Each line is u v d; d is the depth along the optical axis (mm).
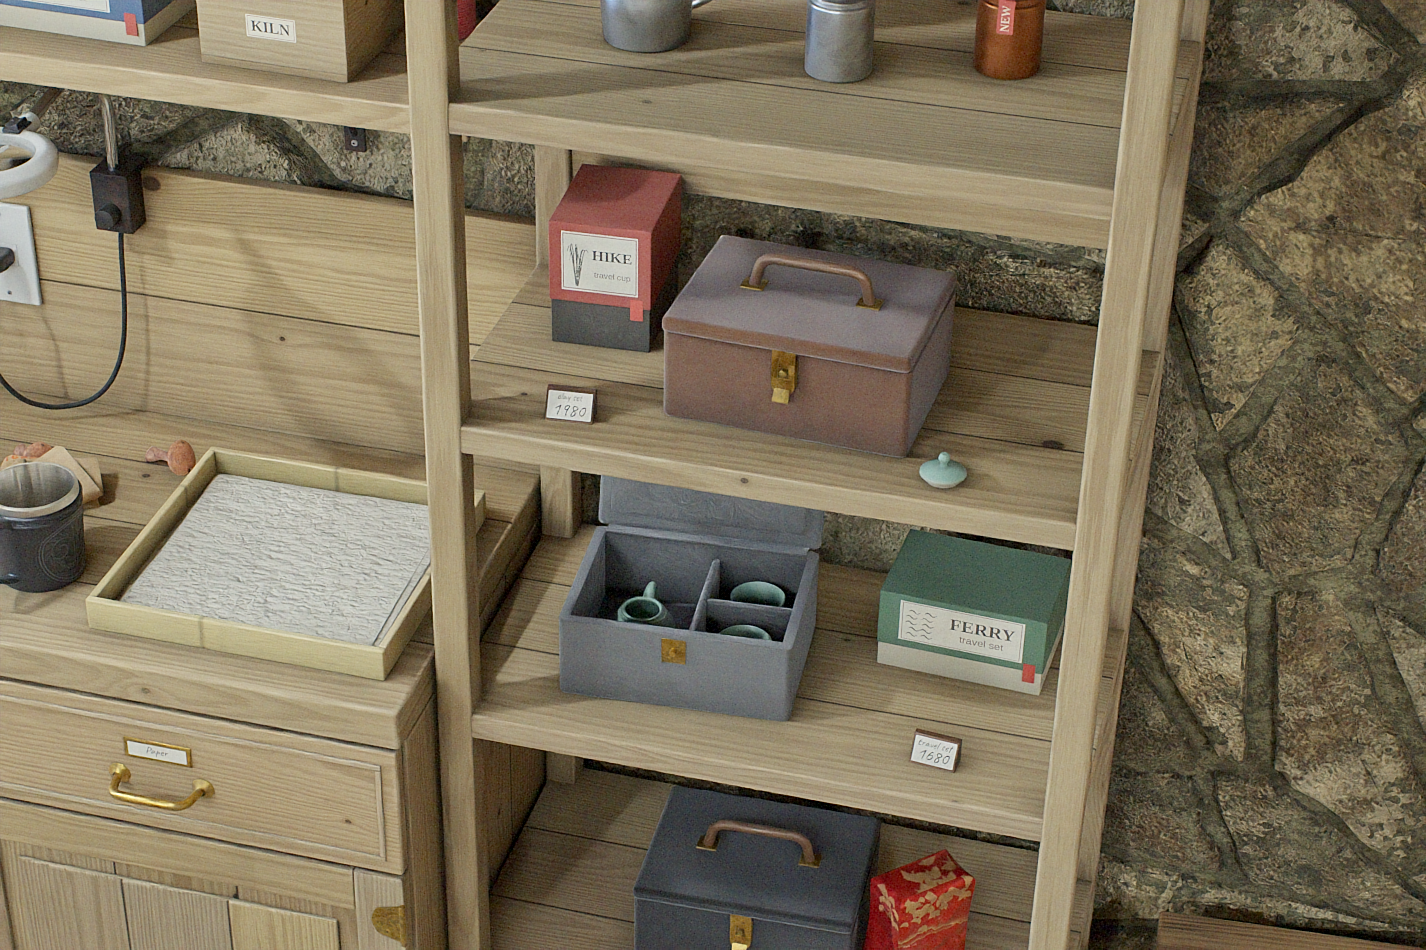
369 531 2722
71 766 2645
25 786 2677
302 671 2547
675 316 2372
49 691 2599
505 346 2539
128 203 2767
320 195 2739
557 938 2823
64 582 2656
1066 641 2355
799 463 2368
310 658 2545
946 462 2335
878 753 2551
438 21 2196
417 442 2872
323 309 2813
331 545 2699
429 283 2335
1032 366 2521
